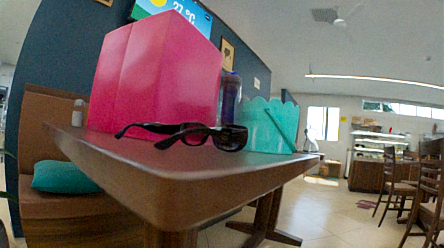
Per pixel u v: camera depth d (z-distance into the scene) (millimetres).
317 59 3751
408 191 1217
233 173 127
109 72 442
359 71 3638
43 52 779
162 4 1389
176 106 414
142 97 372
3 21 1931
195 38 450
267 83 3608
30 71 731
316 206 2361
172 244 563
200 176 100
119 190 112
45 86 832
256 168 158
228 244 1325
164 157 139
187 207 92
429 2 757
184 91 434
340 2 1822
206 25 1885
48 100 786
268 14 2625
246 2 2428
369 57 2877
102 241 765
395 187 1341
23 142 670
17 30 2546
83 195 699
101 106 444
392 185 1364
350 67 3612
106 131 428
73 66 971
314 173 6009
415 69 2359
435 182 508
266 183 181
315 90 5925
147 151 162
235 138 257
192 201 95
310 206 2370
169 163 113
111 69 441
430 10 851
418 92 3212
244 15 2779
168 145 192
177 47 396
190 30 428
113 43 453
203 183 101
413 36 1573
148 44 383
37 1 1871
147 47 383
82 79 1038
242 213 2057
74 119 475
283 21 2720
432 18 933
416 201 724
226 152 298
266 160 222
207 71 520
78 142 174
